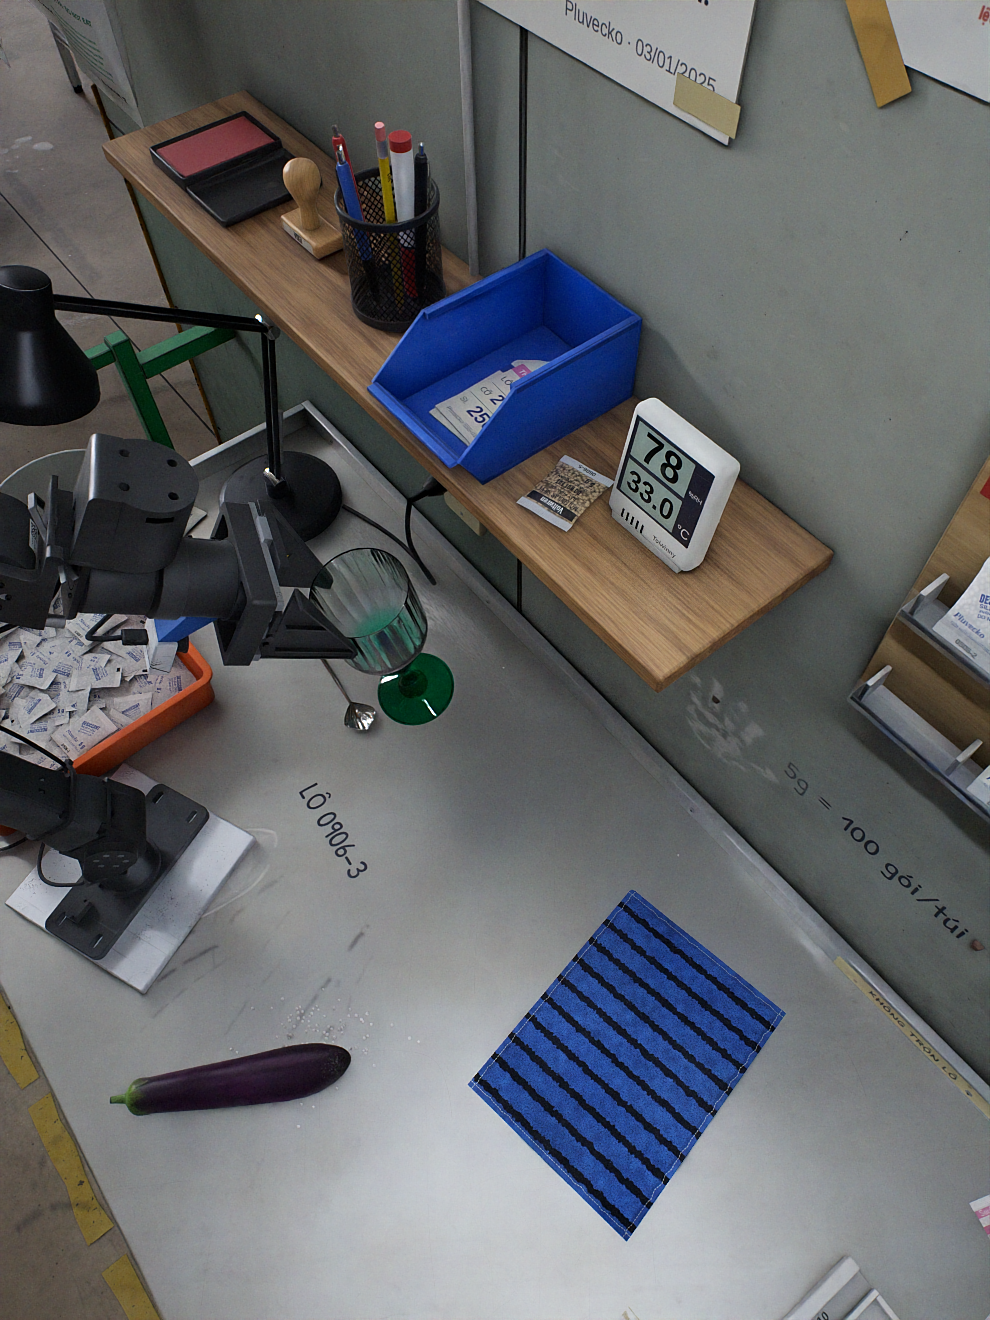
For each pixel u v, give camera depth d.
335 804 1.086
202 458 1.343
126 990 0.976
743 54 0.510
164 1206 0.871
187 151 0.932
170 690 1.161
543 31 0.620
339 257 0.859
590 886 1.030
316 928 1.009
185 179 0.904
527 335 0.789
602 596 0.648
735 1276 0.836
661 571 0.659
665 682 0.617
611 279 0.705
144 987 0.967
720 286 0.620
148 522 0.573
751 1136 0.896
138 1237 0.858
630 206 0.647
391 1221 0.862
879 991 0.936
